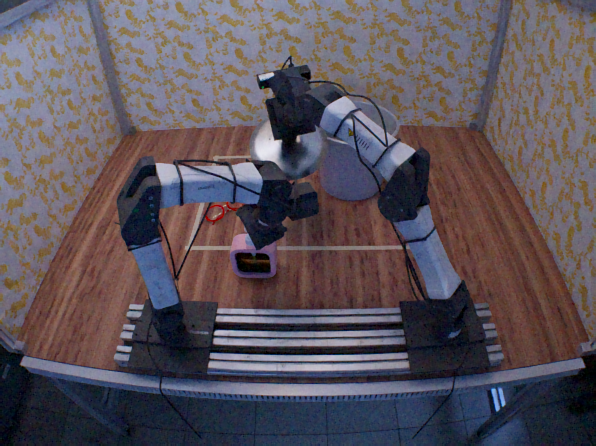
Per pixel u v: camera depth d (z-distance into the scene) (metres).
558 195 1.051
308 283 1.058
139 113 1.625
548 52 1.026
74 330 0.946
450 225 1.199
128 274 1.091
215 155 1.514
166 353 0.858
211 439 1.456
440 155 1.479
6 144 0.896
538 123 1.145
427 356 0.834
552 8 0.959
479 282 1.032
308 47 1.423
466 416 1.473
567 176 0.998
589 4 0.769
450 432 1.429
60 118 1.164
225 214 1.266
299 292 1.037
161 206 0.621
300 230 1.204
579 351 0.829
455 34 1.349
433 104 1.571
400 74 1.486
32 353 0.883
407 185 0.672
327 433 1.472
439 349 0.845
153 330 0.892
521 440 1.352
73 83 1.223
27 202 1.005
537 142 1.163
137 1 1.278
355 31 1.372
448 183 1.352
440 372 0.848
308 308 0.999
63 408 1.509
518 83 1.253
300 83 0.787
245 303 1.015
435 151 1.499
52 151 1.131
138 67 1.473
